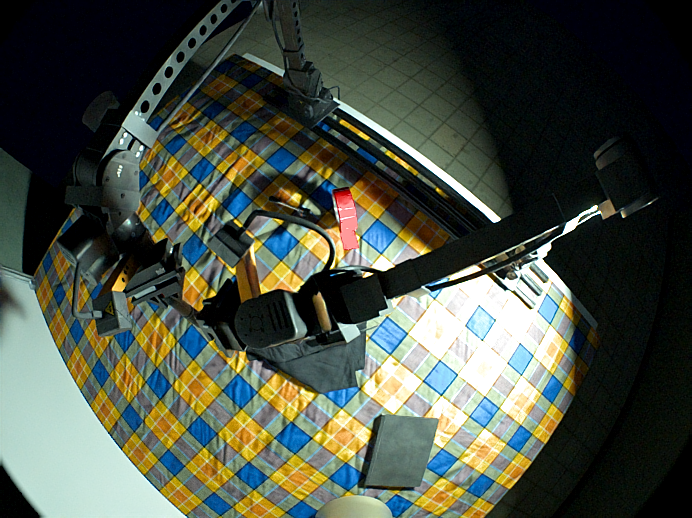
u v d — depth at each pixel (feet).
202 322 1.191
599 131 6.001
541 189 5.311
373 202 2.622
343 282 1.179
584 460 3.641
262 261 2.475
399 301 2.395
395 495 1.923
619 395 4.009
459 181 5.290
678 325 3.357
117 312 0.789
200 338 2.291
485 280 2.442
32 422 1.107
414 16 6.934
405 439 2.044
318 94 2.613
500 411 2.119
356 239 2.530
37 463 0.840
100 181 0.753
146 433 2.010
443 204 2.554
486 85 6.099
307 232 2.544
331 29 6.587
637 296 4.648
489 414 2.117
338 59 6.180
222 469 1.967
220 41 6.549
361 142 2.715
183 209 2.602
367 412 2.152
